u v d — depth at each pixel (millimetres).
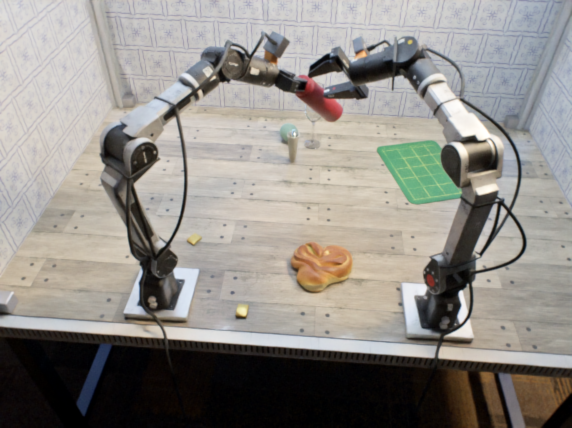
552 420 1340
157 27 1601
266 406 1842
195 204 1390
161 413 1814
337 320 1105
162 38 1626
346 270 1177
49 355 1984
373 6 1507
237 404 1846
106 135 854
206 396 1867
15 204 1223
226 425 1786
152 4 1551
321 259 1182
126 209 838
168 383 1903
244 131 1676
